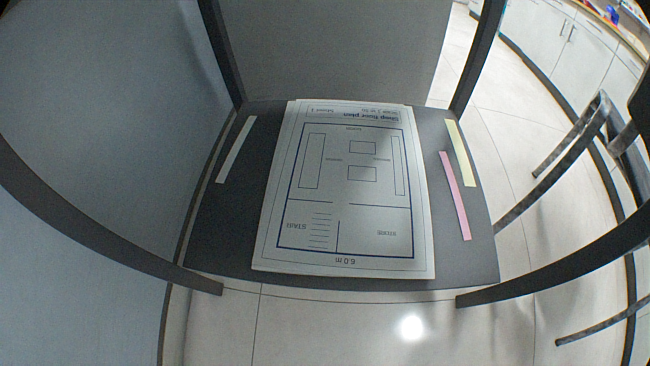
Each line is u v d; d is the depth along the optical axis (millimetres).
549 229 531
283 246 363
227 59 470
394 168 432
